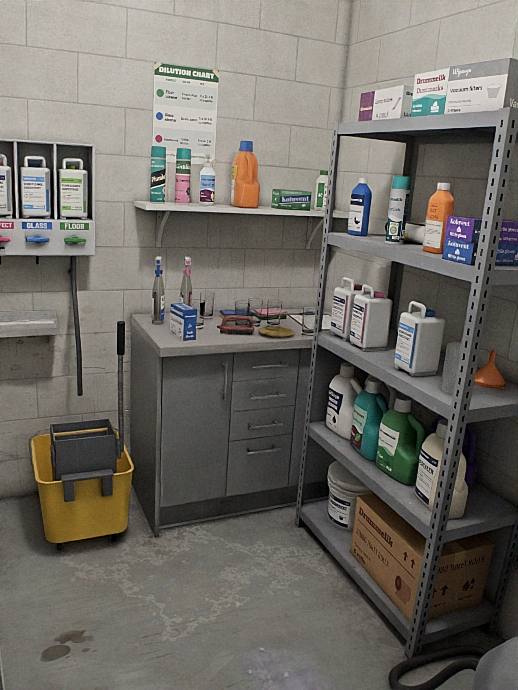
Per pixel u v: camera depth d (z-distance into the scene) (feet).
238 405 8.368
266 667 6.289
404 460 6.894
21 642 6.355
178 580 7.584
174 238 9.041
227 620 6.948
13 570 7.504
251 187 8.534
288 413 8.760
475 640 6.848
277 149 9.297
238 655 6.432
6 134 7.690
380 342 7.428
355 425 7.767
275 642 6.657
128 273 8.907
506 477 6.773
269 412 8.617
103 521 7.864
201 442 8.297
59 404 9.053
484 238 5.186
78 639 6.470
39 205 7.717
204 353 7.773
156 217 8.834
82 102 7.955
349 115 9.369
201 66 8.454
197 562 7.971
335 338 7.917
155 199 8.197
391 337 8.173
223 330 8.292
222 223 9.284
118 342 7.295
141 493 9.130
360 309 7.374
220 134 8.860
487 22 6.606
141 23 7.959
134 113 8.273
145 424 8.561
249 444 8.637
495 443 6.910
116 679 5.989
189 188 8.379
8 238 7.540
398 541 6.810
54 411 9.052
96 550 8.055
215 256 9.397
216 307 9.659
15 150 7.359
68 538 7.740
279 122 9.180
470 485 6.959
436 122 5.670
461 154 7.153
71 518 7.651
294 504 9.582
